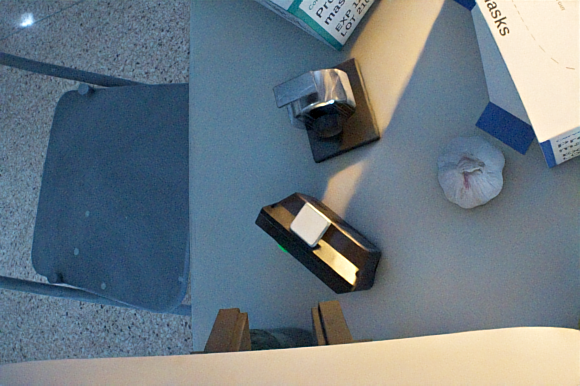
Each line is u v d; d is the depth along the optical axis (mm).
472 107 454
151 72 1615
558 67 344
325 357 78
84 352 1588
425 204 460
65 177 1062
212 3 589
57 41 1842
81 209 1029
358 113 491
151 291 930
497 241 430
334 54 516
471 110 454
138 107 1000
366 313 469
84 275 1004
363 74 501
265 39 552
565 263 404
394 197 473
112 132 1020
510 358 70
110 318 1557
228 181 547
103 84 1058
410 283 456
